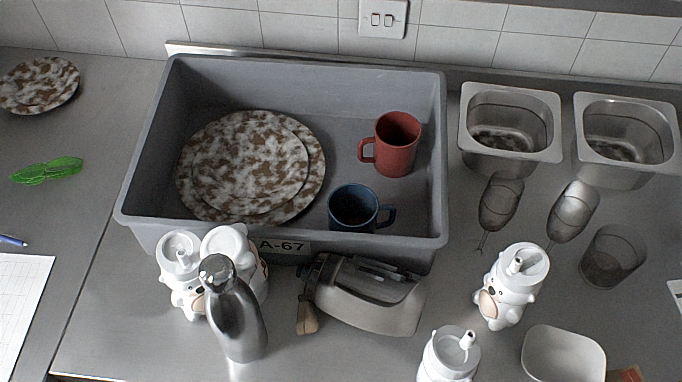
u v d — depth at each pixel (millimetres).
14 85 1167
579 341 869
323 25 1092
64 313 909
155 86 1179
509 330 898
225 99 1123
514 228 999
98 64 1212
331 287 833
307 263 886
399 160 1000
